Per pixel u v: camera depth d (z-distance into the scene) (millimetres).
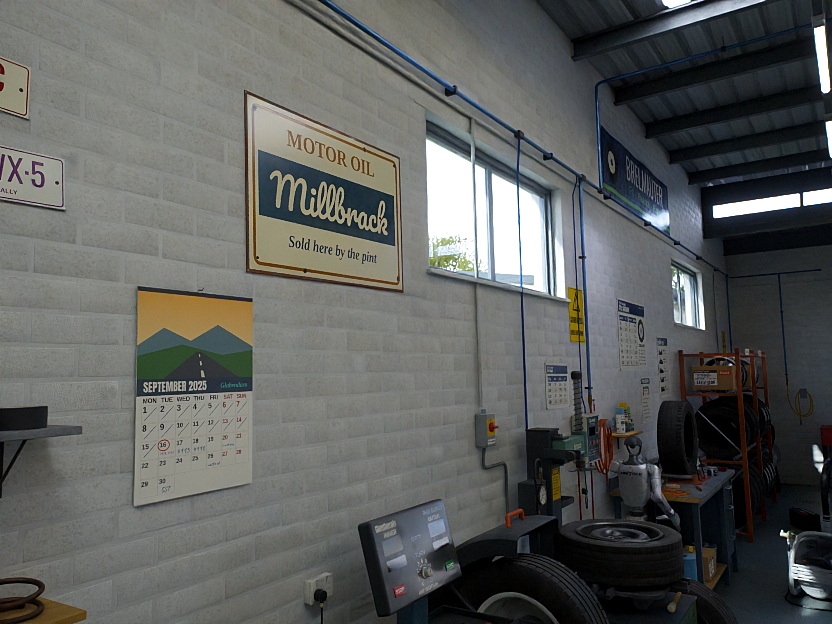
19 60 1645
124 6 1898
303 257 2434
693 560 4856
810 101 6114
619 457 5449
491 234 3996
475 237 3555
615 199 5669
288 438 2314
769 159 8200
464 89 3609
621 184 6041
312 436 2416
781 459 10329
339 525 2506
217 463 2036
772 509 8428
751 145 7395
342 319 2605
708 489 5044
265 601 2177
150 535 1848
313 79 2561
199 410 1994
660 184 7317
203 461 1994
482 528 3433
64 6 1751
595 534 3498
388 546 2247
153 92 1956
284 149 2391
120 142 1854
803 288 10313
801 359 10269
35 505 1601
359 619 2568
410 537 2360
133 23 1918
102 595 1723
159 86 1976
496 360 3708
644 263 6574
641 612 3335
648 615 3294
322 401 2474
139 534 1821
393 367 2870
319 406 2458
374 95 2896
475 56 3749
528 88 4374
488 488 3518
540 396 4188
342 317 2606
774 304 10514
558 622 2475
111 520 1756
